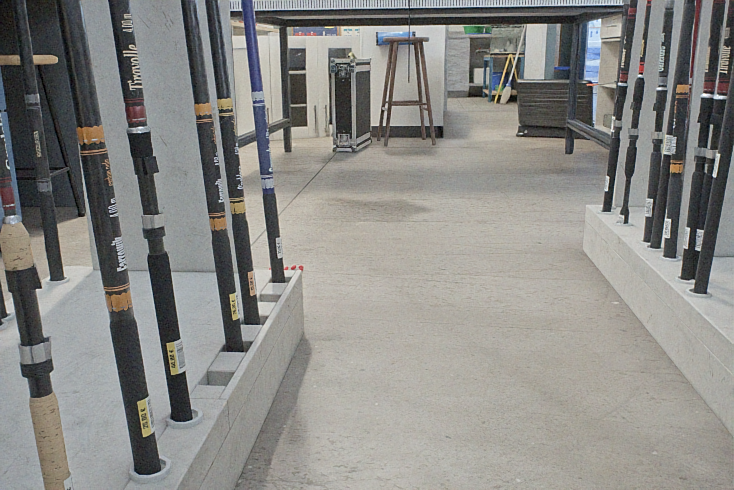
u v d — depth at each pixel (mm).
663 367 1413
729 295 1384
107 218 722
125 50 793
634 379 1362
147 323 1264
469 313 1718
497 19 4262
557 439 1152
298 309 1534
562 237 2422
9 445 868
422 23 4310
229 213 1520
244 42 5022
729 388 1168
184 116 1471
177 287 1460
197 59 1033
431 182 3489
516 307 1756
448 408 1257
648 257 1647
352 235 2473
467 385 1344
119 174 1517
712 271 1537
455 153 4509
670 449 1120
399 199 3084
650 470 1064
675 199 1599
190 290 1441
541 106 5195
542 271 2045
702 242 1355
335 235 2475
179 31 1425
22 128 2900
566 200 3034
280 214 2810
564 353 1483
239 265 1239
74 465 824
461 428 1189
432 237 2437
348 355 1483
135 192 1525
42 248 2337
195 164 1497
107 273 735
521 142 5047
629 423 1200
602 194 3158
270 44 5111
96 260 1576
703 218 1423
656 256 1655
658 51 2060
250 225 2631
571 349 1503
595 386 1335
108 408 958
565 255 2206
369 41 5236
